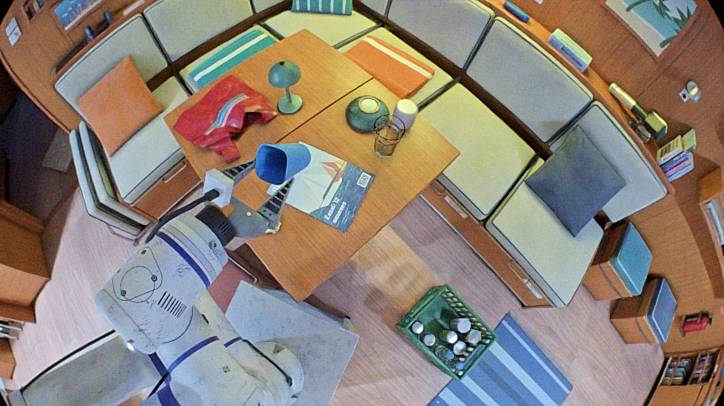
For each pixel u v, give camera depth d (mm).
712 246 771
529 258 1144
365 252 1554
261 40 1411
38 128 1652
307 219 848
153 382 373
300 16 1544
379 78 1317
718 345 690
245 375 360
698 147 698
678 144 747
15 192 1409
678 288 1125
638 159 907
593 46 954
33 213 1389
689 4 313
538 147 1468
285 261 802
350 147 939
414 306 1458
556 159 1136
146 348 238
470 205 1230
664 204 1048
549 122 1209
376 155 936
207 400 298
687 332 1015
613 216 1171
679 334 1187
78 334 1186
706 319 842
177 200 1499
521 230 1183
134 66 1094
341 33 1510
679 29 475
